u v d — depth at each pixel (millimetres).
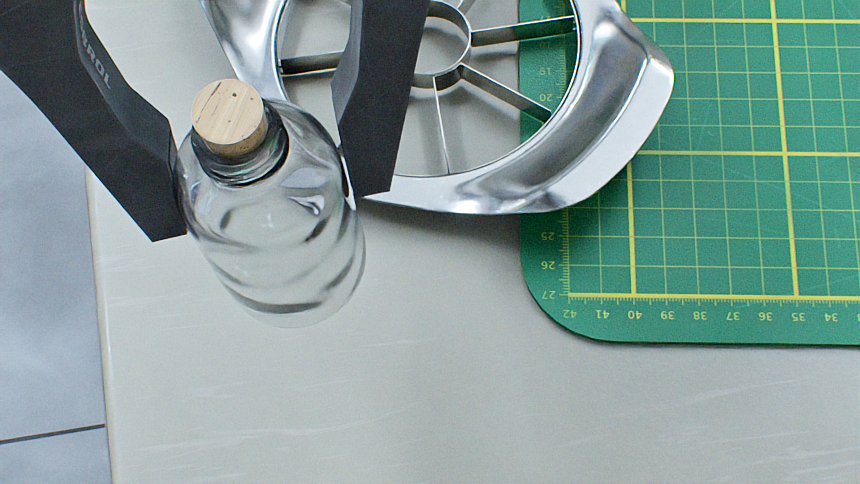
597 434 453
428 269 475
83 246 1289
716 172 483
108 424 459
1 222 1300
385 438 454
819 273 469
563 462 449
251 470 451
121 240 482
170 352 466
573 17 495
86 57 343
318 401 459
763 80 496
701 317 464
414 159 491
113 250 480
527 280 470
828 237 473
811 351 461
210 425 457
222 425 456
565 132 475
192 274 476
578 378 460
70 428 1225
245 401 459
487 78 488
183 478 450
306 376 462
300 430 455
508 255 476
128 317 471
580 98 482
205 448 454
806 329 462
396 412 457
